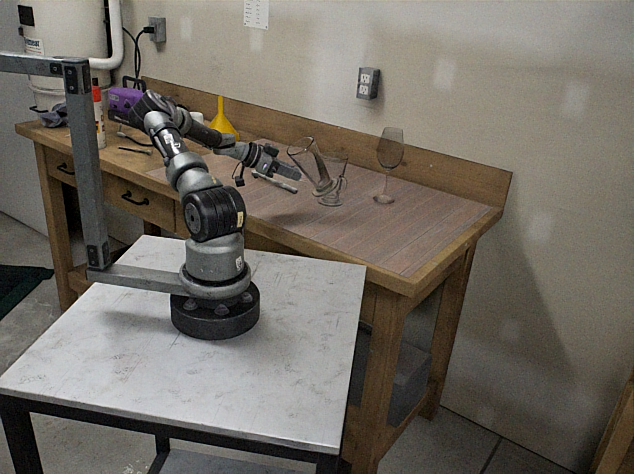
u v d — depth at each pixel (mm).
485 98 1694
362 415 1586
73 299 2543
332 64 1978
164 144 1031
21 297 2629
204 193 928
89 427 1958
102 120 1938
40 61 844
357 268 1261
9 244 3094
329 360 960
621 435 1322
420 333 2143
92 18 2403
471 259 1824
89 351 931
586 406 1830
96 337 966
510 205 1759
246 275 1005
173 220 1831
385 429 1791
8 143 3095
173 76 2494
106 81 2582
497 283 1877
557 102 1575
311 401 866
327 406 859
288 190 1721
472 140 1763
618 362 1717
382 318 1421
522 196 1727
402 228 1550
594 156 1563
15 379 857
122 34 2446
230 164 1920
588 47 1481
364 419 1587
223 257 949
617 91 1475
